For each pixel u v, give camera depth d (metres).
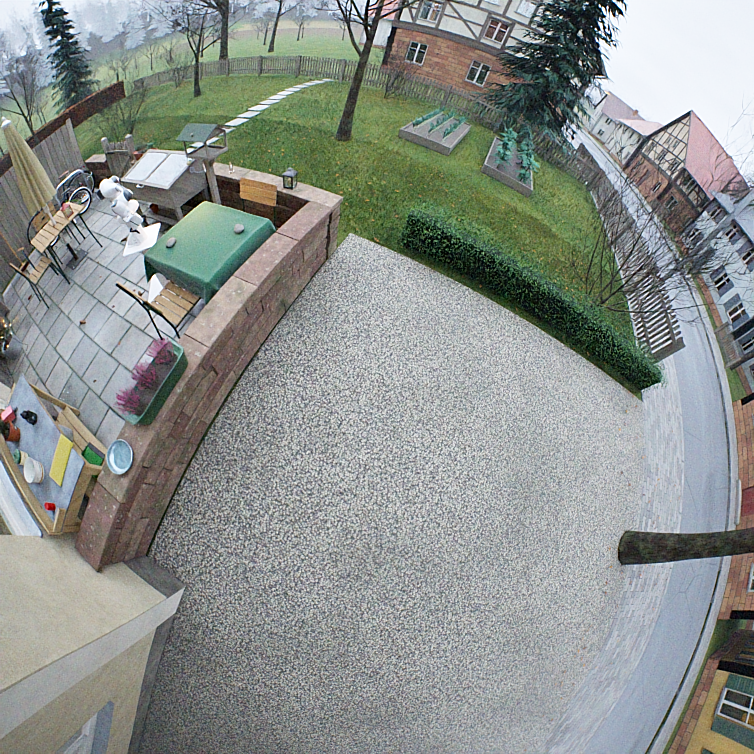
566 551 2.215
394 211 3.598
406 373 2.617
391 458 2.284
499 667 1.629
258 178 2.327
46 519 0.728
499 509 2.281
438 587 1.920
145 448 1.265
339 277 2.902
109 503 1.074
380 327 2.755
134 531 1.308
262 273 1.870
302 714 1.187
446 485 2.282
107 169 2.421
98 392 1.872
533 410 2.767
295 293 2.593
